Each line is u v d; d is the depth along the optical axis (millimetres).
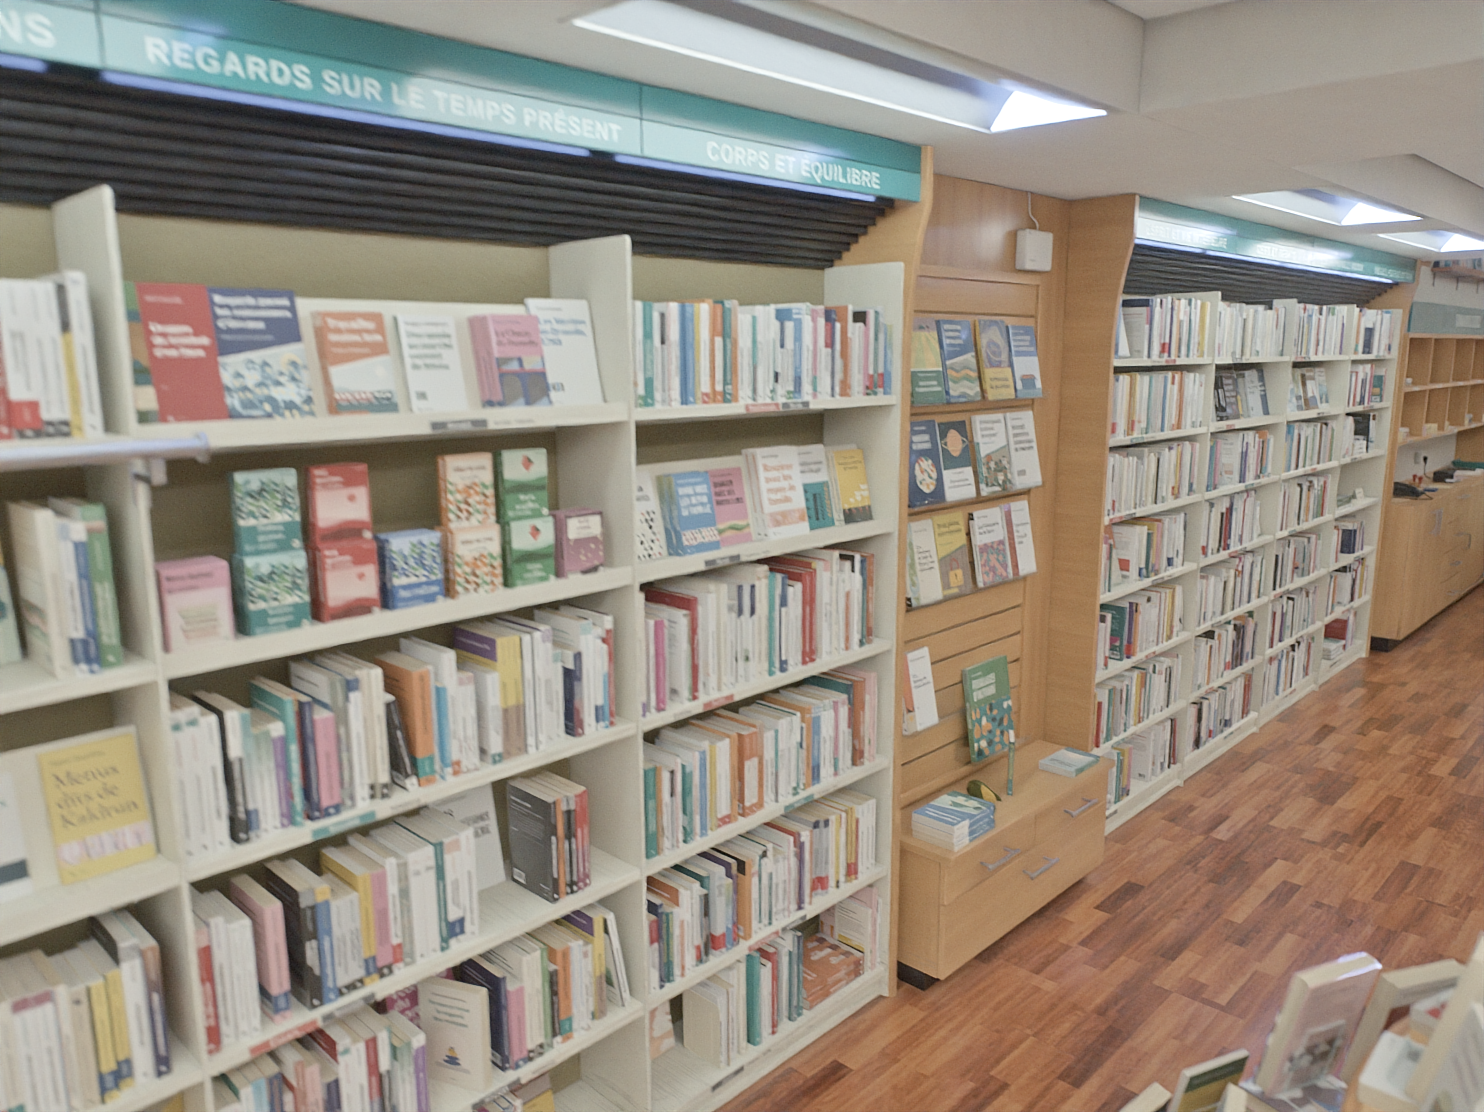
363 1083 1901
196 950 1661
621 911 2373
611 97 1924
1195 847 3968
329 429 1688
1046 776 3511
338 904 1821
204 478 1793
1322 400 5461
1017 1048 2829
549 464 2292
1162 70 2231
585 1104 2499
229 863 1662
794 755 2654
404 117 1657
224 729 1661
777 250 2632
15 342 1389
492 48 1755
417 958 1947
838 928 3077
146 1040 1626
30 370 1405
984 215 3194
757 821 2563
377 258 1960
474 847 2204
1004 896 3237
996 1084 2691
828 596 2669
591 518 2133
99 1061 1575
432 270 2041
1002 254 3292
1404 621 6450
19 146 1462
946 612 3285
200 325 1606
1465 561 7572
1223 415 4489
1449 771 4664
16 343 1390
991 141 2559
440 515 1950
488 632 2035
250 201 1737
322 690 1788
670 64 1860
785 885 2694
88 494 1668
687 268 2502
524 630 2079
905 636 3142
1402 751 4900
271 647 1666
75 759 1585
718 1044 2606
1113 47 2166
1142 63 2257
